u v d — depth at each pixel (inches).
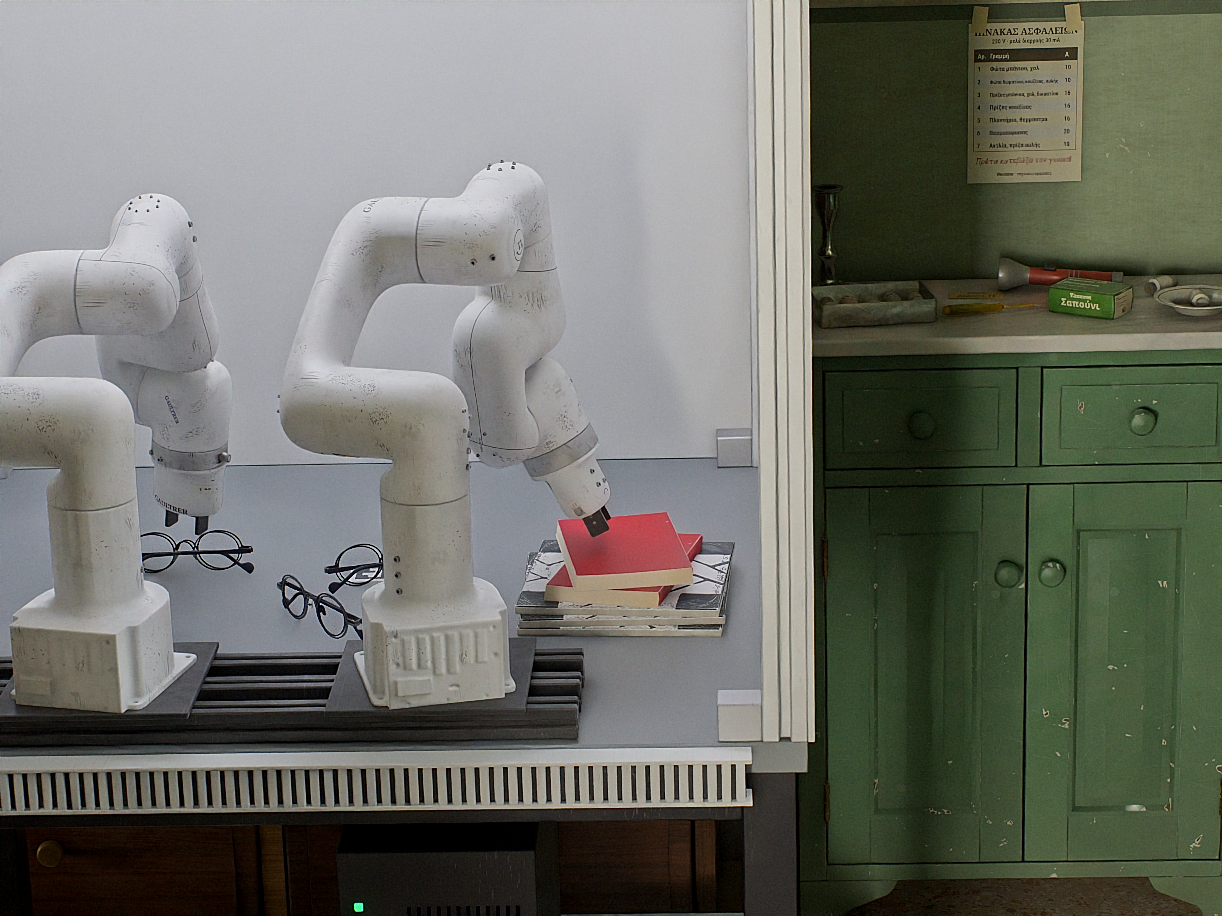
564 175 134.14
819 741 155.03
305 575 124.03
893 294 152.15
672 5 131.75
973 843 156.51
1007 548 151.68
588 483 117.75
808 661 105.02
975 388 149.07
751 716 105.78
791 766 106.21
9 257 136.08
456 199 110.48
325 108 133.60
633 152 133.73
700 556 121.70
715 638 115.85
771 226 100.49
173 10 132.53
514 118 133.45
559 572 118.44
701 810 107.24
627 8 131.85
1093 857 156.57
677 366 136.58
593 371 136.77
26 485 136.66
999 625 152.91
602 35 132.24
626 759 105.20
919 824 156.27
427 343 136.64
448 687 106.29
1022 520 151.23
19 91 133.82
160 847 148.70
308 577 123.78
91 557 106.72
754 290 133.79
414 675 105.86
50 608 108.10
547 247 113.71
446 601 106.94
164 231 113.44
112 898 149.59
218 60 133.12
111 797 106.24
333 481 135.98
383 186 134.55
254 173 134.57
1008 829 156.21
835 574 152.32
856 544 151.82
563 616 116.56
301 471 137.54
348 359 109.00
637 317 135.96
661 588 116.36
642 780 105.27
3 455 106.14
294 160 134.34
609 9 131.89
